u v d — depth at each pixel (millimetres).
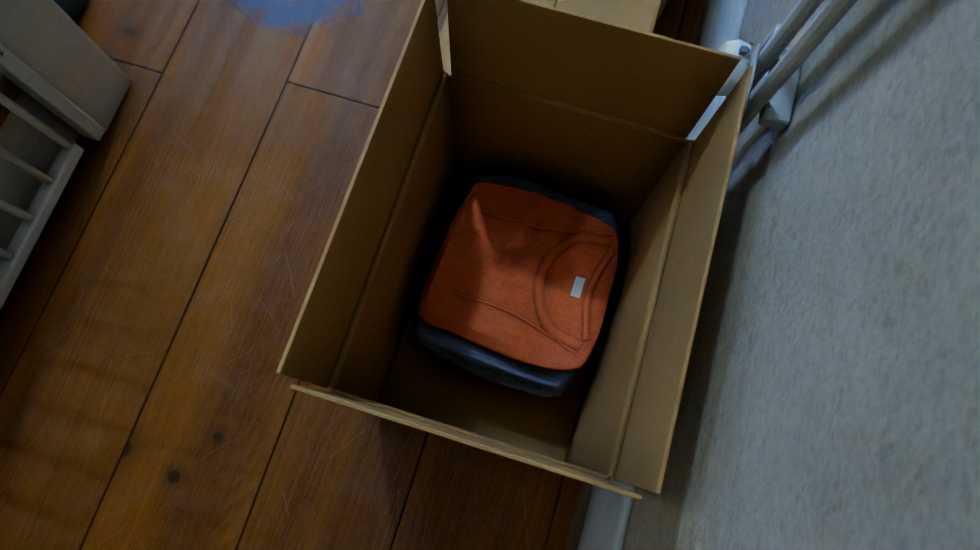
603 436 668
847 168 435
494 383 870
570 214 829
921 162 349
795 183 519
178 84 1039
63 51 885
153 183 992
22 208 944
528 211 822
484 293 806
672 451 629
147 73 1043
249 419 898
